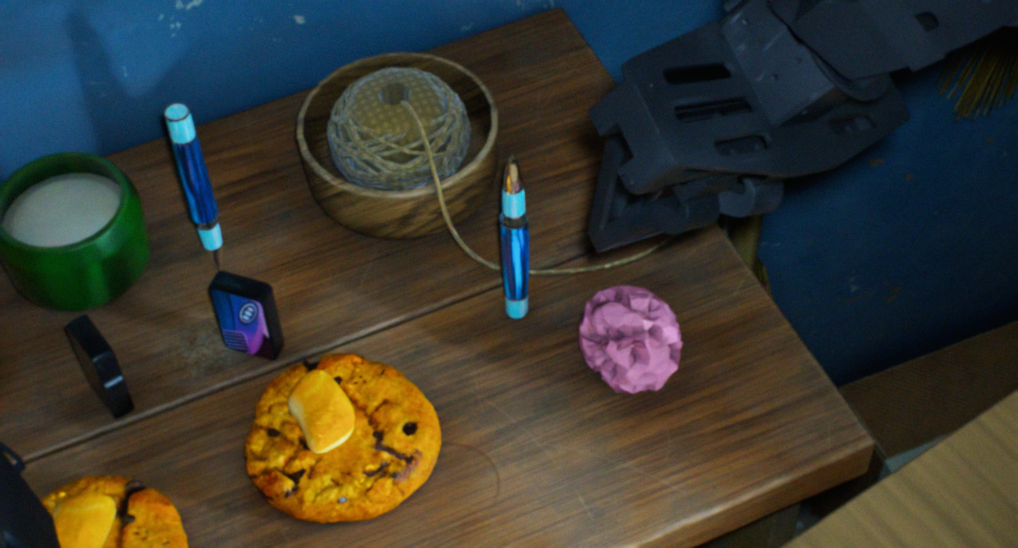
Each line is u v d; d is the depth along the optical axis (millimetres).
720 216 1327
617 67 1132
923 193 1441
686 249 922
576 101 997
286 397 841
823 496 1746
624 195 652
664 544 818
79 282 866
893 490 884
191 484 830
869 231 1449
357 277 914
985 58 1243
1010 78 1268
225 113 1002
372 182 902
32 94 926
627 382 835
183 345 886
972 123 1390
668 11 1111
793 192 1348
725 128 572
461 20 1031
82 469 837
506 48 1028
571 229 933
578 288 906
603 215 658
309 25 978
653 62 564
